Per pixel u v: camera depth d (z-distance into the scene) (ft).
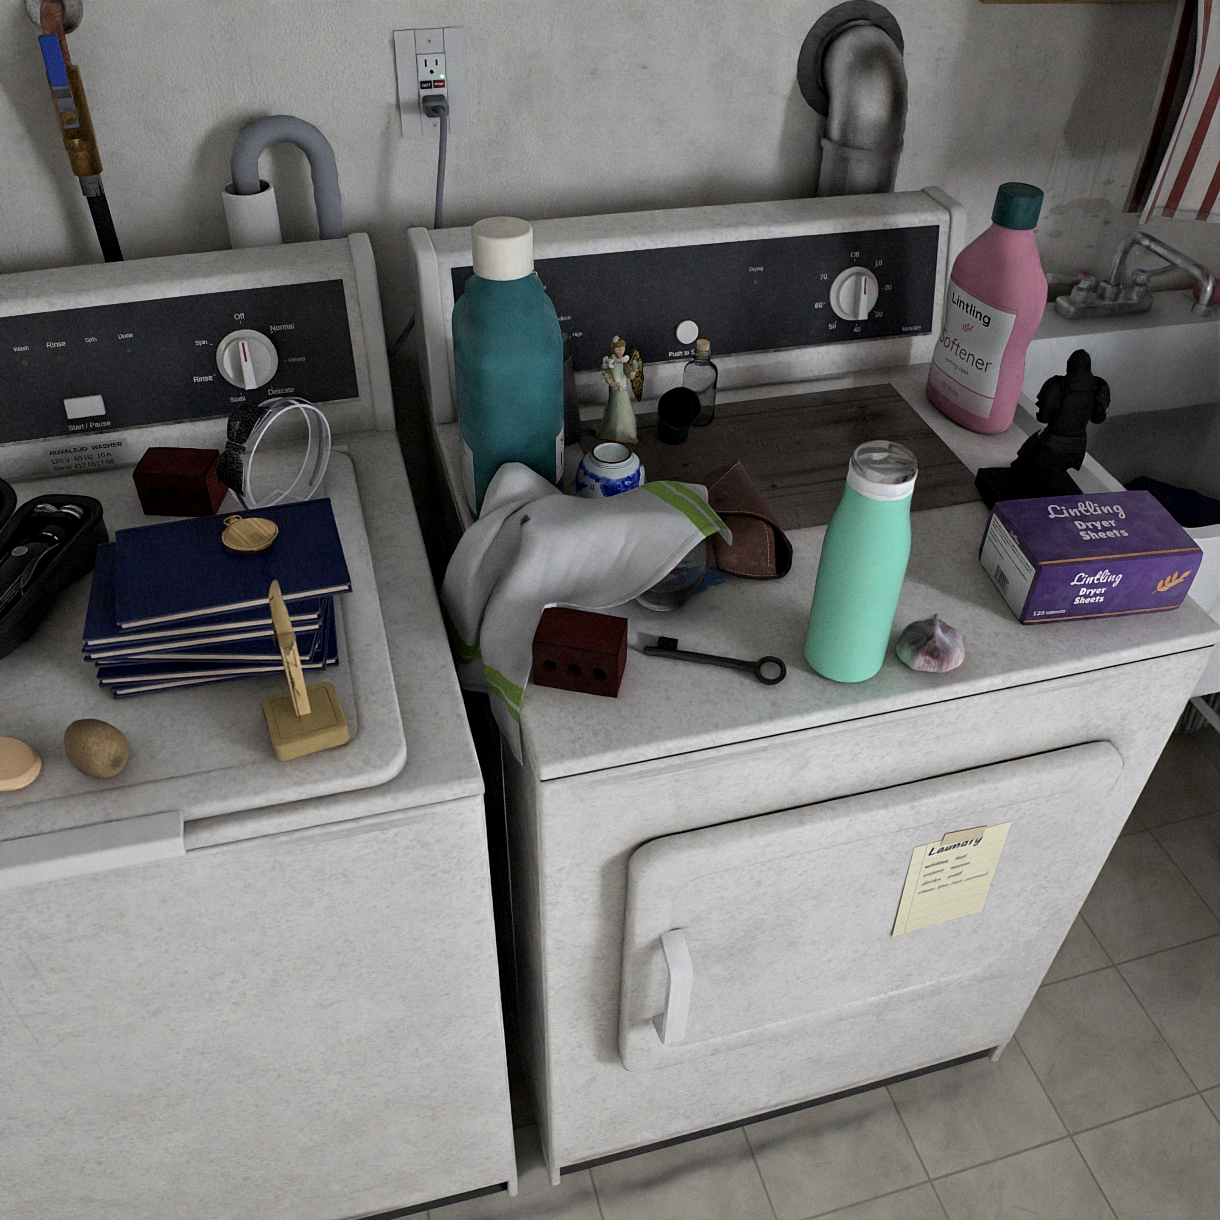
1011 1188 4.989
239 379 3.978
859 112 4.461
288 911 3.100
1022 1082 5.382
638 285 4.264
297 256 4.002
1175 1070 5.428
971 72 4.822
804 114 4.750
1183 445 5.966
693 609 3.498
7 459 3.924
